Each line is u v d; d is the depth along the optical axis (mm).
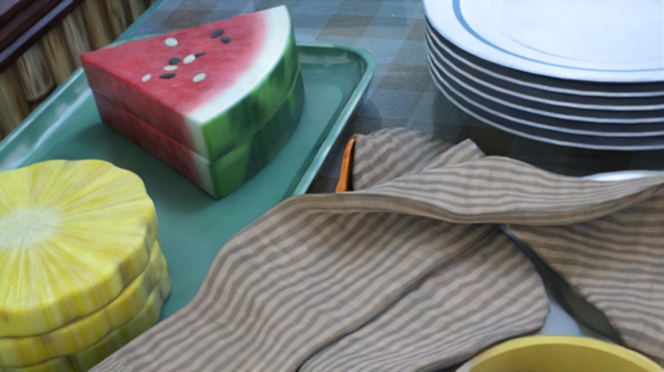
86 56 488
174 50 480
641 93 397
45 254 360
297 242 370
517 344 301
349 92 505
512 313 333
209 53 472
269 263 361
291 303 342
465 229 372
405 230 369
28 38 556
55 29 594
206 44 481
